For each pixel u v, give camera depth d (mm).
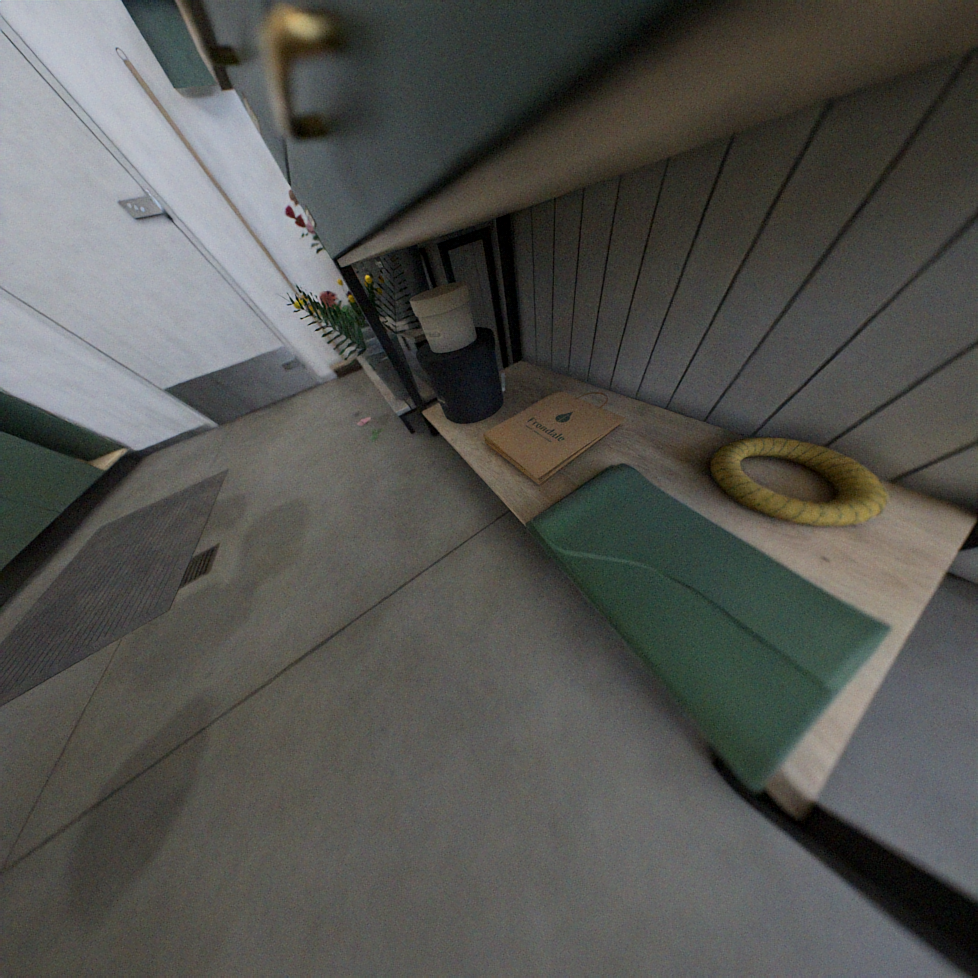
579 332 748
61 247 1108
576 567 393
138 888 383
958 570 413
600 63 63
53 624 779
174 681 582
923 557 335
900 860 177
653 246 490
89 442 1449
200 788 443
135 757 497
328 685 504
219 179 1215
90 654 682
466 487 803
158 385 1492
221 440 1565
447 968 290
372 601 605
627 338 635
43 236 1076
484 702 432
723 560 355
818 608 299
